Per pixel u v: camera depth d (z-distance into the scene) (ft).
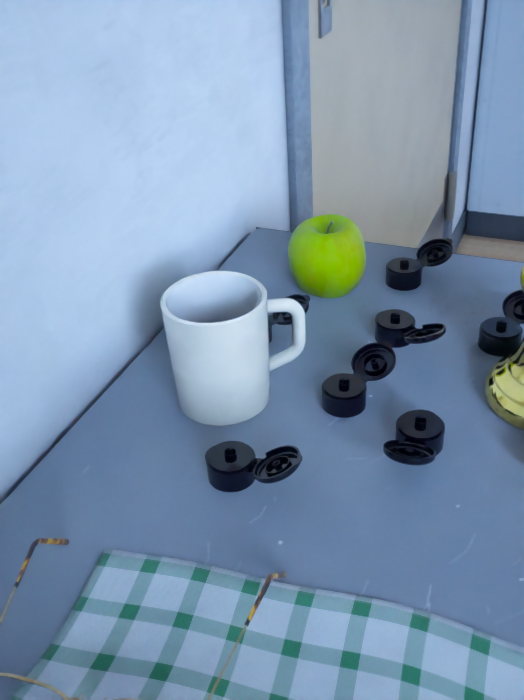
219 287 2.089
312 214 3.541
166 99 2.292
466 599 1.573
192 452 1.970
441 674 1.440
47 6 1.762
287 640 1.513
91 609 1.596
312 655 1.485
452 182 6.701
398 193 5.186
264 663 1.477
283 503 1.811
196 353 1.916
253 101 2.847
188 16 2.327
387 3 4.186
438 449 1.904
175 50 2.292
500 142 7.437
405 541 1.701
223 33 2.546
